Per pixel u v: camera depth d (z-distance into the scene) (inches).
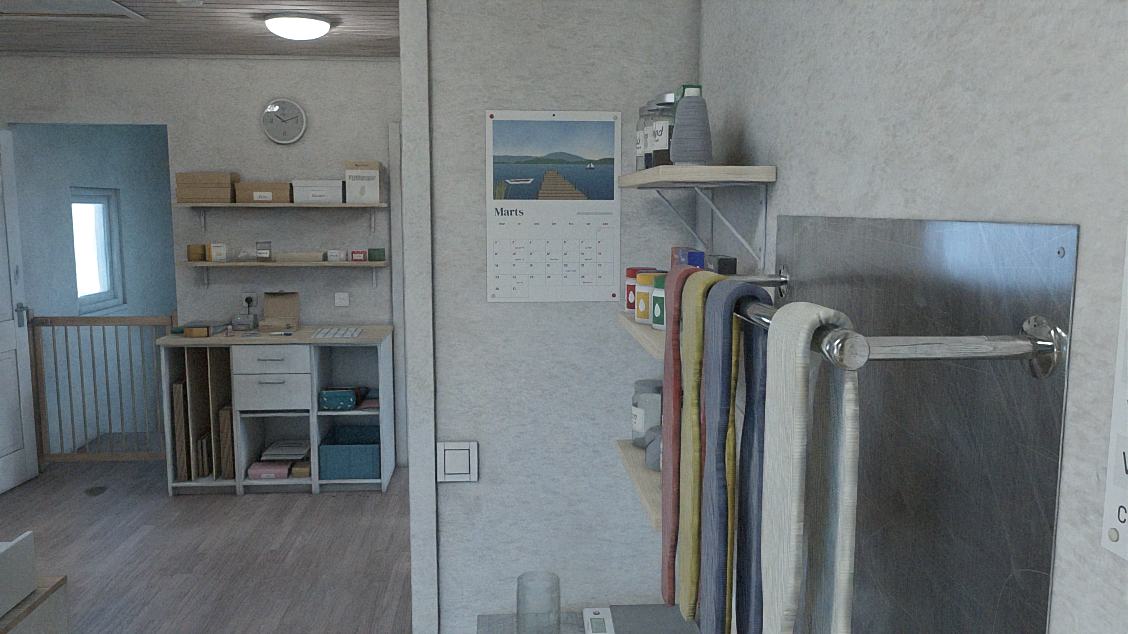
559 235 71.13
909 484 34.21
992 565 28.44
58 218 227.80
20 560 89.49
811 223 44.78
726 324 35.23
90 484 206.76
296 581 153.55
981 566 29.10
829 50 42.43
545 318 72.01
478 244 70.83
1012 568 27.32
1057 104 25.10
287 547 168.85
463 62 68.92
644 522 74.90
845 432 26.88
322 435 205.03
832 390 28.06
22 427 206.42
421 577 73.49
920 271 33.17
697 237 66.41
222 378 205.17
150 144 288.06
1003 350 25.36
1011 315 27.27
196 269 211.87
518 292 71.47
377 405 201.38
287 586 151.52
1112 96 22.85
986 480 28.76
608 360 72.85
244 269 212.71
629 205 71.33
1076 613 24.44
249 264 203.04
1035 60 26.12
